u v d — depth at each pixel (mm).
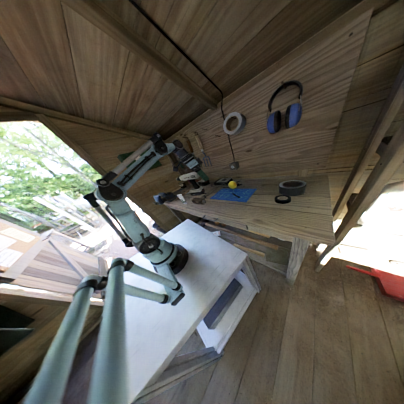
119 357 71
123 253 1715
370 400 411
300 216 380
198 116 738
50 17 286
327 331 565
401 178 454
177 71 422
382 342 498
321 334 563
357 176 453
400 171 443
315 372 486
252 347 593
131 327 327
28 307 679
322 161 522
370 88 358
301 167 587
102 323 93
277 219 400
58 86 479
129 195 953
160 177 1166
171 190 1287
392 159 266
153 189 1132
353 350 502
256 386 499
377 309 576
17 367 682
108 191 269
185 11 286
